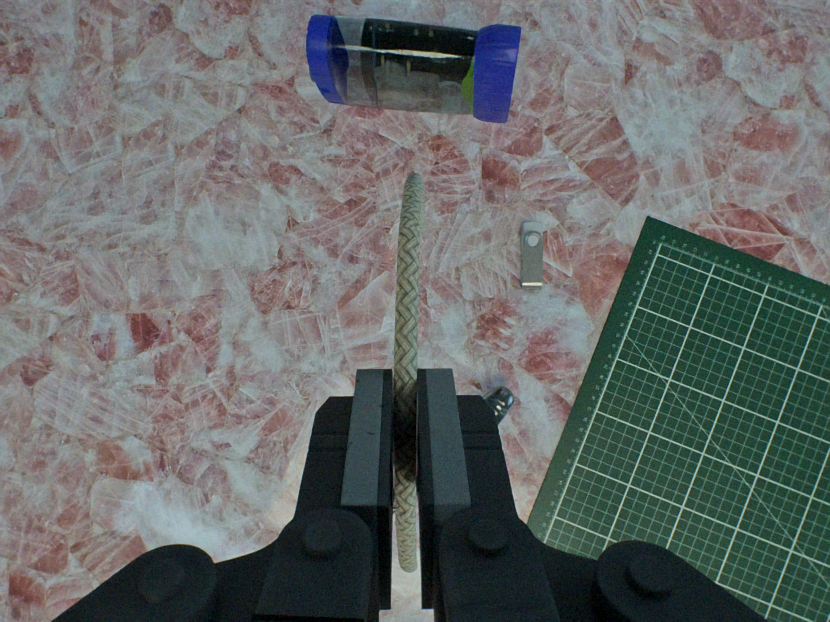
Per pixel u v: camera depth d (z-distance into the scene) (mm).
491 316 546
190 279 558
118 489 552
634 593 69
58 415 557
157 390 555
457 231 551
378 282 551
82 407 557
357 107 559
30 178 568
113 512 551
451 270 549
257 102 563
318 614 67
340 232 555
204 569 72
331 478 93
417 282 114
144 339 557
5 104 573
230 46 566
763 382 532
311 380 550
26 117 571
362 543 76
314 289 553
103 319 560
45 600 550
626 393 536
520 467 539
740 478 529
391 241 552
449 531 77
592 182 548
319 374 550
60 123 570
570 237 546
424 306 549
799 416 529
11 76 574
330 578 71
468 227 550
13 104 572
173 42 569
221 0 569
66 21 574
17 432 558
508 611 67
